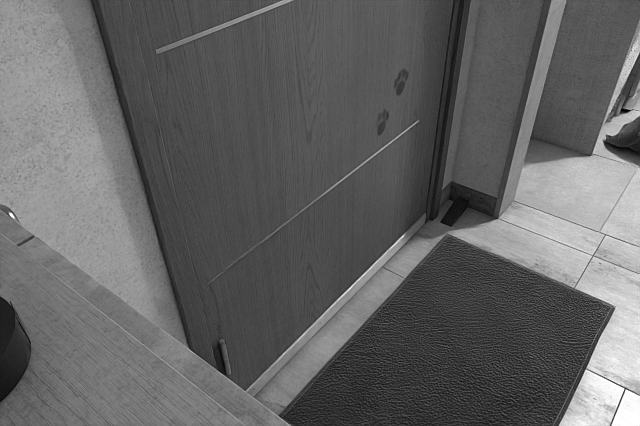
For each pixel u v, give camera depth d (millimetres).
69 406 223
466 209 1772
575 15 1797
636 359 1302
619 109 2215
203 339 973
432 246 1633
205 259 917
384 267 1567
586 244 1625
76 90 619
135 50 641
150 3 651
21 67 562
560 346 1323
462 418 1184
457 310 1425
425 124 1432
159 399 225
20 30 548
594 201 1789
